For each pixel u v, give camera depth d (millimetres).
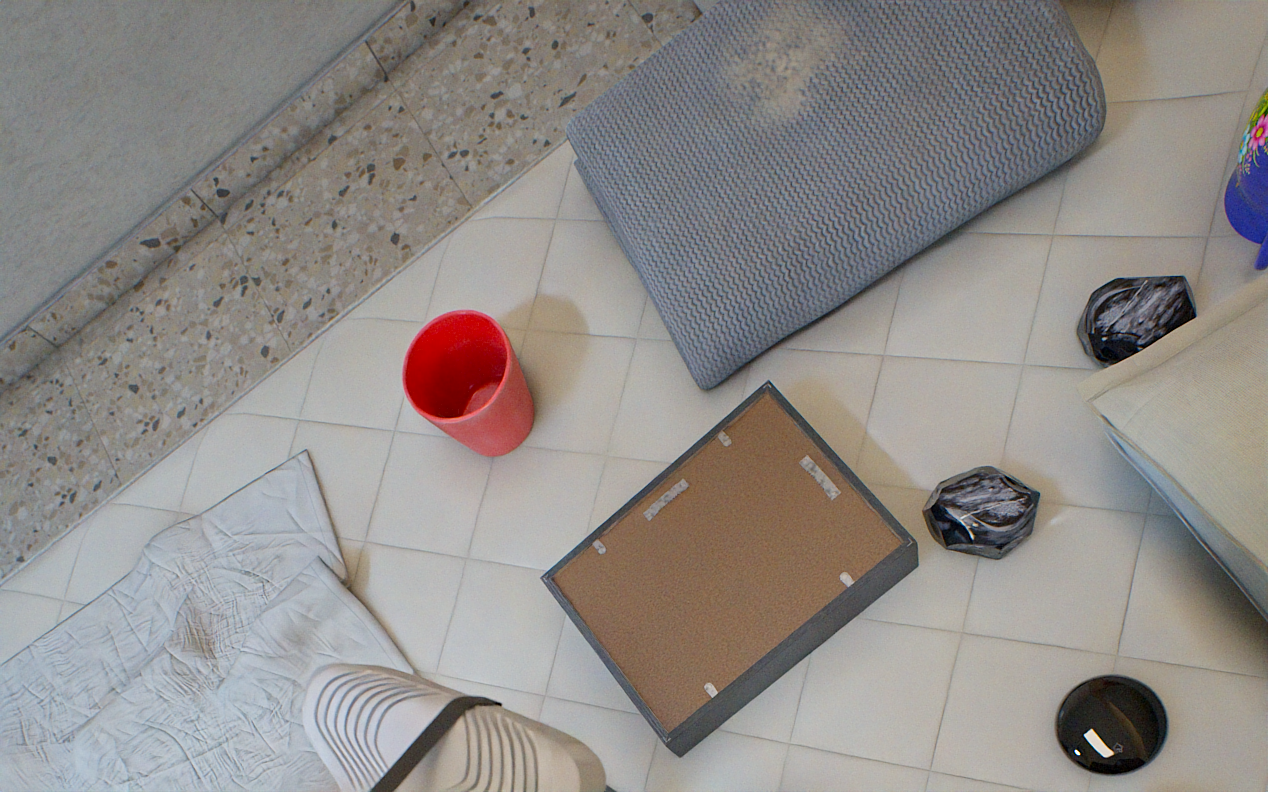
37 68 1640
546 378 1008
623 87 932
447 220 1788
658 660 874
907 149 841
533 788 256
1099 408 666
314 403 1084
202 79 1749
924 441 888
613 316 997
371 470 1050
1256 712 780
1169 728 796
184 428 1883
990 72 833
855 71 867
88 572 1136
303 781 986
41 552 1175
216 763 1042
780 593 852
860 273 877
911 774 845
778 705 887
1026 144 835
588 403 990
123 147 1776
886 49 861
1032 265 885
